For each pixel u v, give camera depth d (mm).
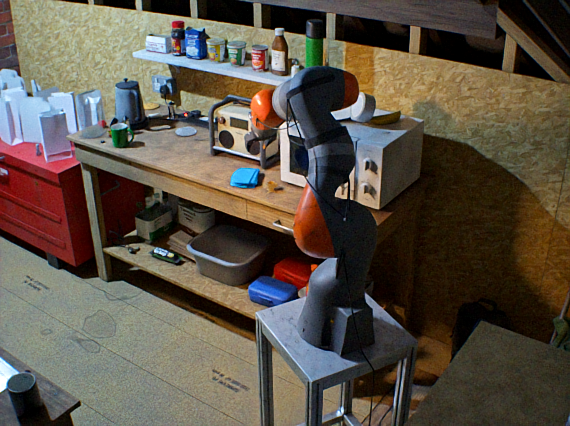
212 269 3279
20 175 3631
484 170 2743
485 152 2708
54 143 3470
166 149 3138
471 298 3034
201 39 3186
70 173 3444
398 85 2817
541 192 2632
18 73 4380
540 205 2657
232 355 3162
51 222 3628
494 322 2766
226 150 3004
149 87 3708
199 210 3479
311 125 1959
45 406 1750
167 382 2997
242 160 3021
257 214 2754
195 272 3380
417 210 2915
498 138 2650
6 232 4173
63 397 1783
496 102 2593
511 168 2669
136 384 2981
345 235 1907
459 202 2874
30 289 3624
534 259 2768
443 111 2745
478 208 2831
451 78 2664
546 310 2828
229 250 3531
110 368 3073
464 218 2891
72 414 2807
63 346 3205
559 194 2590
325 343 2072
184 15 4325
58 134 3459
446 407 1082
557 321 2573
